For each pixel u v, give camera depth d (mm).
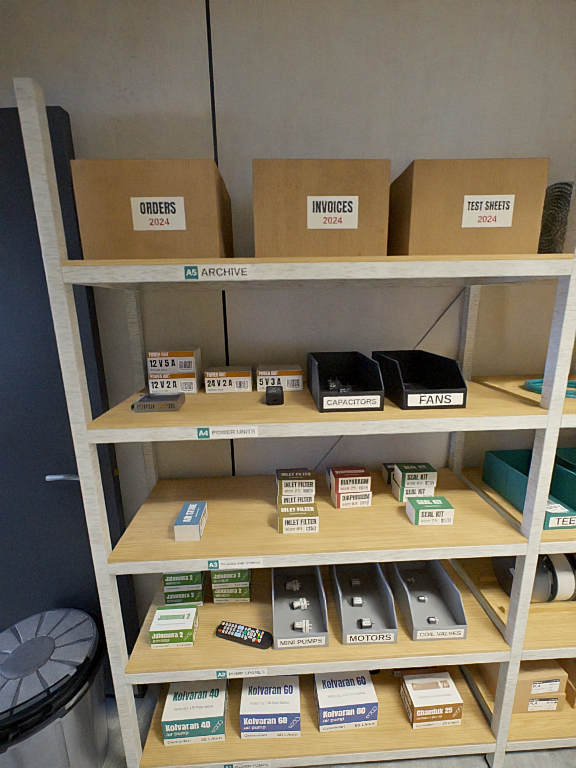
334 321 1271
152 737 1169
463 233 838
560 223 955
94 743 1138
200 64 1076
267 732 1154
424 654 1048
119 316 1233
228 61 1077
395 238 938
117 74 1072
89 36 1047
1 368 1111
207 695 1192
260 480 1334
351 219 819
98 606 1311
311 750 1127
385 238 833
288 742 1149
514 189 818
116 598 976
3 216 1008
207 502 1189
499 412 883
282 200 802
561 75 1127
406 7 1067
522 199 824
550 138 1167
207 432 857
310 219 814
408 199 839
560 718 1201
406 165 1166
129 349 1260
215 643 1091
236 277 779
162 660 1041
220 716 1131
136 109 1095
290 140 1134
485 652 1057
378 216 822
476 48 1100
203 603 1239
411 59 1098
